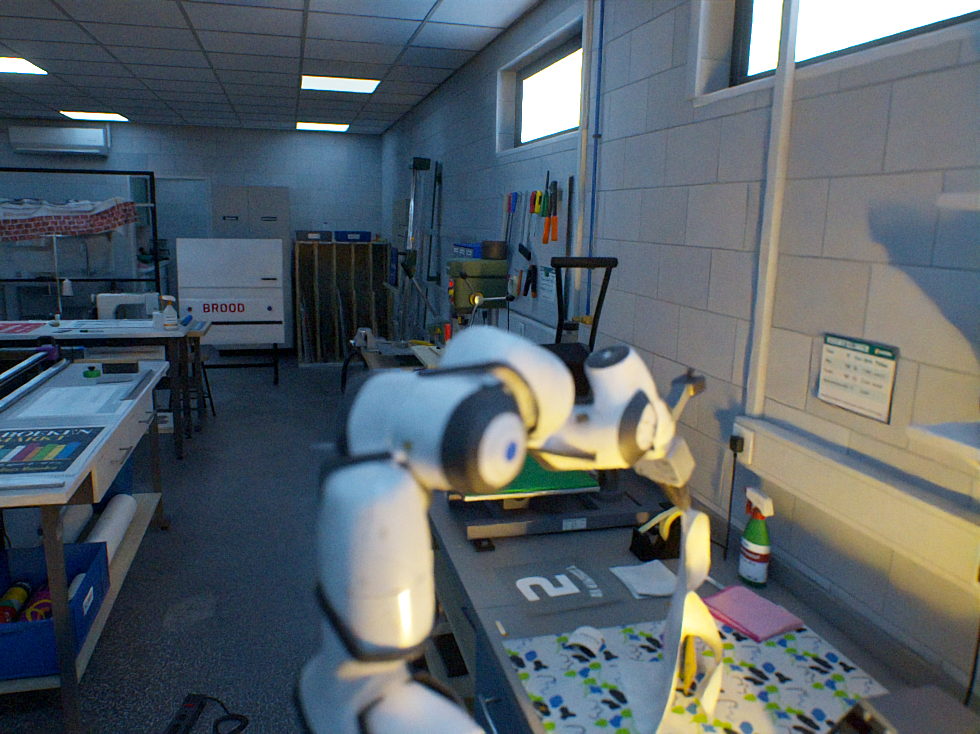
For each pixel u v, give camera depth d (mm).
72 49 4661
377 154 9358
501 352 796
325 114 7551
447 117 5527
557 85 3639
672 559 1965
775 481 1788
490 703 1628
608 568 1905
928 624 1421
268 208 8640
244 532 4012
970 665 1331
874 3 1667
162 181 11842
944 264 1365
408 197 7401
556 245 3293
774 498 1879
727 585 1829
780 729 1303
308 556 3751
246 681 2731
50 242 8592
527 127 4109
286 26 4010
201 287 7340
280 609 3239
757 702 1377
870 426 1556
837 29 1784
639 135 2540
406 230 6764
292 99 6596
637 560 1955
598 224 2899
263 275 7469
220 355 8885
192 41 4400
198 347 5889
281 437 5732
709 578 1843
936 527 1335
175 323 5008
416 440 717
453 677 2494
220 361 8579
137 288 8984
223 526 4081
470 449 687
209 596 3331
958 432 1085
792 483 1726
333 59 4851
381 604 700
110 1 3572
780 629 1599
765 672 1471
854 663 1508
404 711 745
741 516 2021
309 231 8491
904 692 1138
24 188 8419
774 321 1859
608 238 2812
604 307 2867
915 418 1441
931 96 1380
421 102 6557
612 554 1987
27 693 2617
